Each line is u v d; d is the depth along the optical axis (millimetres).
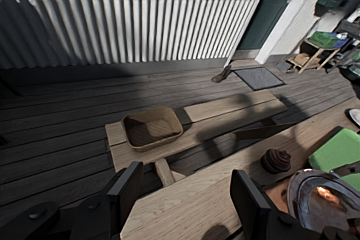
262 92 1219
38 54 1168
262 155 415
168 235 256
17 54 1119
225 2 1560
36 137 1030
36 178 877
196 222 277
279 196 233
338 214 199
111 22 1223
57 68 1298
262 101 1131
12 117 1087
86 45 1267
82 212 57
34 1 952
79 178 927
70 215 61
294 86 2456
